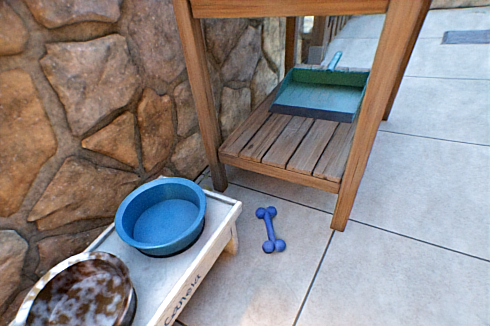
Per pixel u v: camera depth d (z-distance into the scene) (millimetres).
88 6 457
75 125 504
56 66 445
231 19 795
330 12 399
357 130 491
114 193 631
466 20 1456
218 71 842
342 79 855
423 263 614
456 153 827
